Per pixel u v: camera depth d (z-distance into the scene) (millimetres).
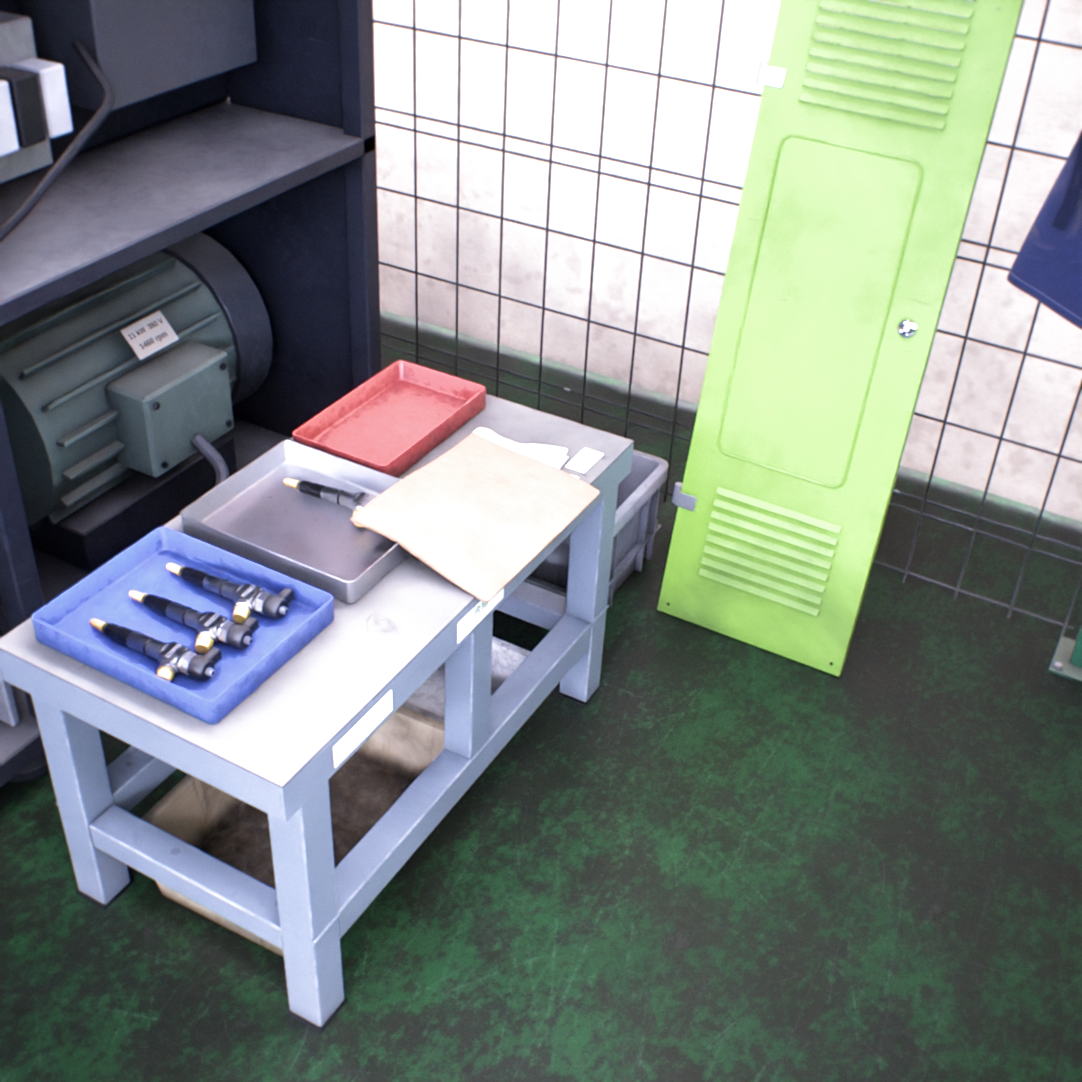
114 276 2204
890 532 2583
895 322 1978
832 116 1925
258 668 1439
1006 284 2467
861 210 1949
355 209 2176
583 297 2960
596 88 2688
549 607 2081
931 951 1759
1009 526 2208
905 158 1894
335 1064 1584
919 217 1912
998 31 1782
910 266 1941
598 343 3001
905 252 1938
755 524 2197
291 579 1560
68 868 1811
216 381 2185
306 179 2005
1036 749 2092
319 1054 1594
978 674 2239
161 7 1835
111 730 1452
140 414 2067
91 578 1552
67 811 1674
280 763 1360
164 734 1399
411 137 2976
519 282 3027
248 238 2356
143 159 1981
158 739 1410
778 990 1699
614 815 1940
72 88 1819
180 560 1635
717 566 2252
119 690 1439
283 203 2274
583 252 2901
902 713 2150
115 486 2255
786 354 2077
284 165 1982
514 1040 1623
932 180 1887
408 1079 1572
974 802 1991
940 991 1707
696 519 2247
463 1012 1653
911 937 1777
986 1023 1669
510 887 1821
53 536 2181
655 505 2390
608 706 2134
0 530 1686
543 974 1705
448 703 1745
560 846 1886
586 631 2029
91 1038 1596
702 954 1742
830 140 1938
